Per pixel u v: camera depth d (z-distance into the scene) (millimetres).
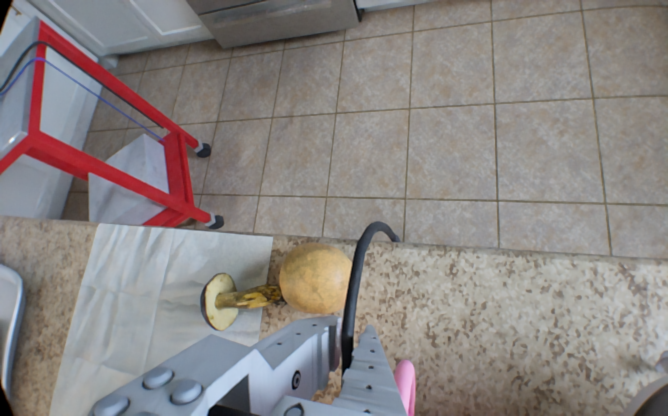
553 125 1087
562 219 1004
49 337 296
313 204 1284
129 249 292
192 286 261
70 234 324
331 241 236
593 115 1056
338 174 1286
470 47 1259
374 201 1210
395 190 1196
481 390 184
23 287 326
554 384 174
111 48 1751
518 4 1245
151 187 1039
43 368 288
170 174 1263
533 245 1010
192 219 1450
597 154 1022
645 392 138
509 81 1174
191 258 268
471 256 204
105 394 259
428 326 201
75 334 286
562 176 1037
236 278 250
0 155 709
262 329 234
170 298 263
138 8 1476
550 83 1127
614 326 173
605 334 173
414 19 1374
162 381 67
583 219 986
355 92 1365
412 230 1138
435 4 1362
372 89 1343
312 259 186
